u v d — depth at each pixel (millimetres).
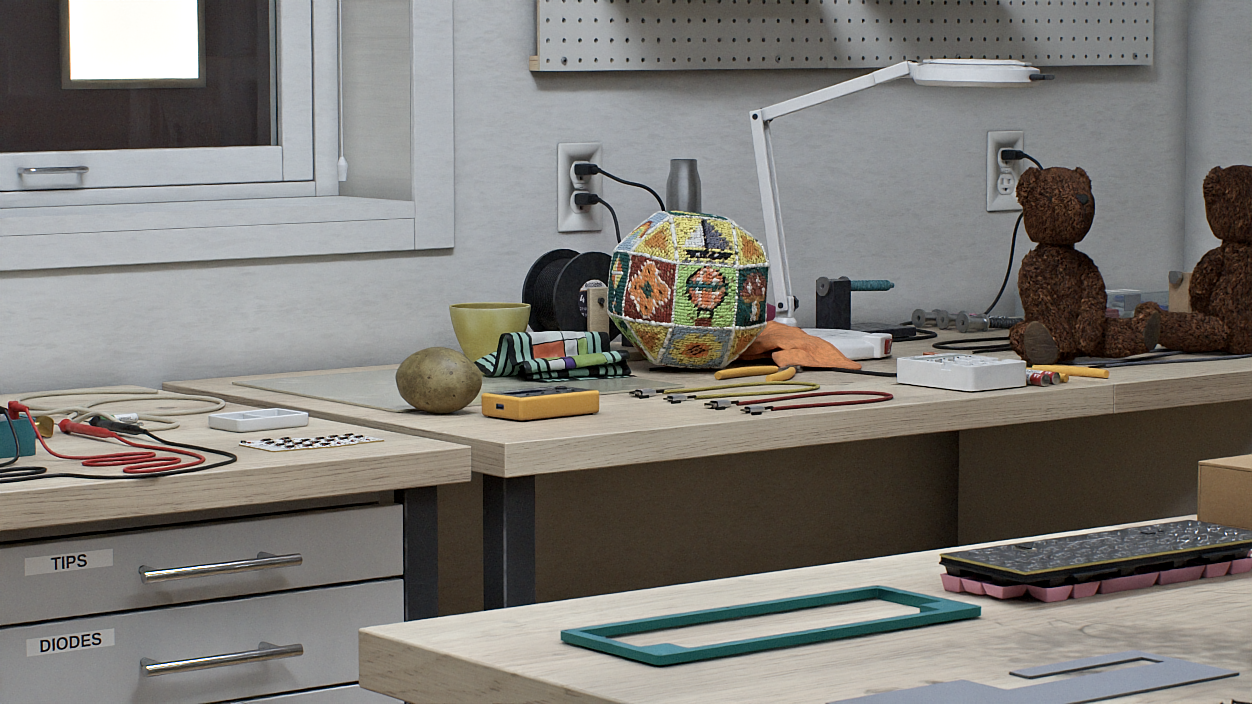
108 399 3492
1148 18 4639
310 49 3996
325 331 3845
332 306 3848
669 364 3787
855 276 4361
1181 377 3739
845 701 1633
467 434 3212
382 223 3873
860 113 4343
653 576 4187
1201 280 3979
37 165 3778
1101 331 3879
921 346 4107
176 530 2962
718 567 4253
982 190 4495
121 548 2928
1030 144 4545
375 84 3953
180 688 2978
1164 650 1776
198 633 2985
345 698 3092
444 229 3929
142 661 2946
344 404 3474
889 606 1913
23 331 3599
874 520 4419
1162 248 4730
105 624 2924
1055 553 1971
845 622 1862
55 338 3624
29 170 3746
